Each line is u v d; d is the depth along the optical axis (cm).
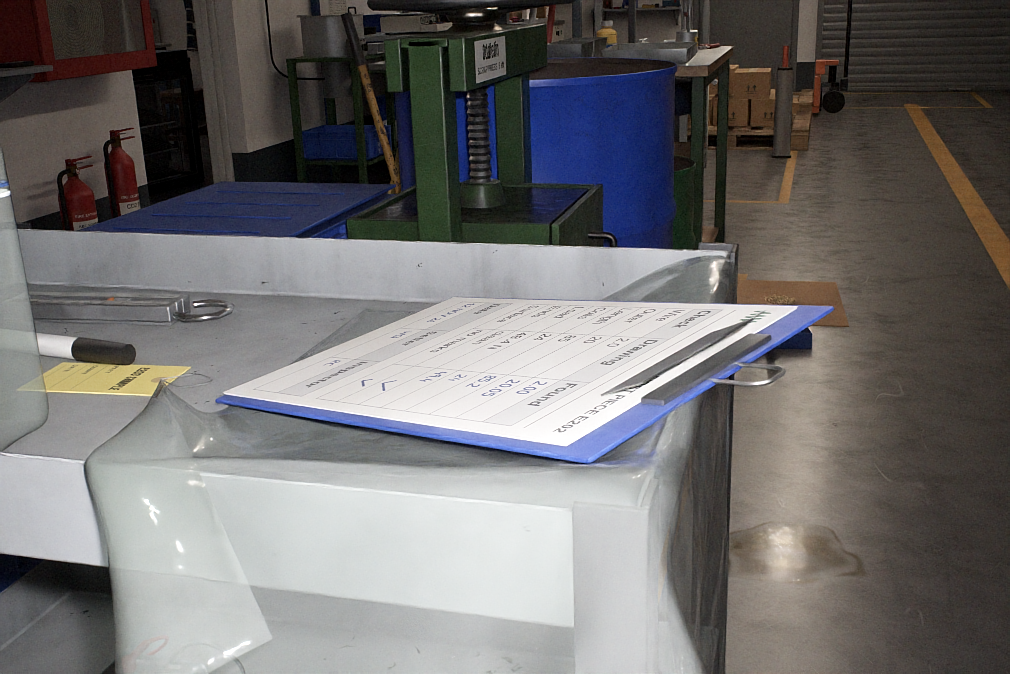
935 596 188.7
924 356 306.2
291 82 565.8
